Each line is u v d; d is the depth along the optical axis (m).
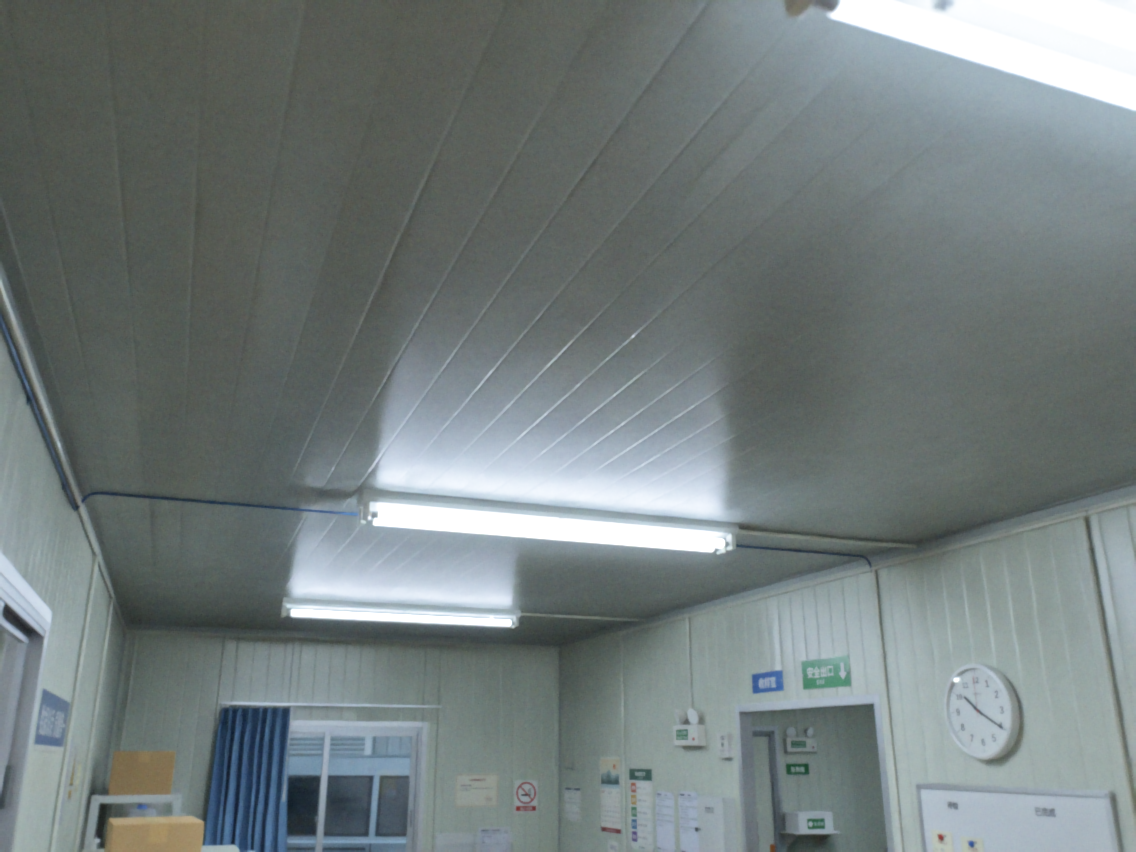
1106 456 2.534
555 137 1.220
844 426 2.303
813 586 4.170
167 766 4.778
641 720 5.555
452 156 1.259
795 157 1.260
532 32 1.042
